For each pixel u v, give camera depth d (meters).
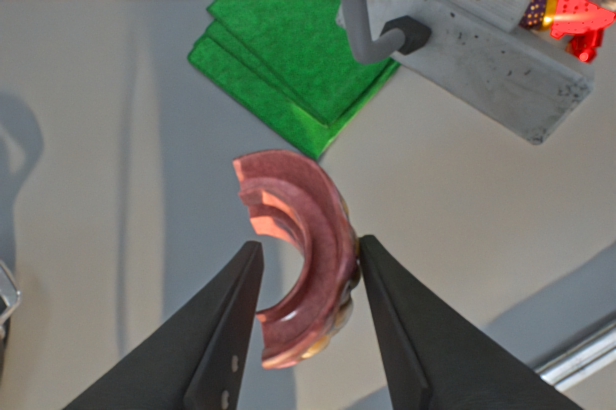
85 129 0.437
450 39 0.126
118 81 0.444
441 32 0.126
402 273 0.072
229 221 0.396
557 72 0.114
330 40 0.403
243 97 0.411
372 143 0.393
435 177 0.379
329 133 0.387
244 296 0.075
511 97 0.124
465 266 0.360
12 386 0.391
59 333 0.395
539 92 0.119
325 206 0.097
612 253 0.347
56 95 0.450
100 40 0.457
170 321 0.059
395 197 0.380
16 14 0.480
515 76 0.121
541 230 0.358
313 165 0.088
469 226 0.366
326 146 0.390
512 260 0.356
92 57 0.454
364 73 0.380
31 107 0.451
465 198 0.372
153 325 0.385
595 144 0.366
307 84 0.396
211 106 0.423
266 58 0.408
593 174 0.361
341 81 0.391
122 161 0.424
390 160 0.388
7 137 0.448
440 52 0.130
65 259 0.410
